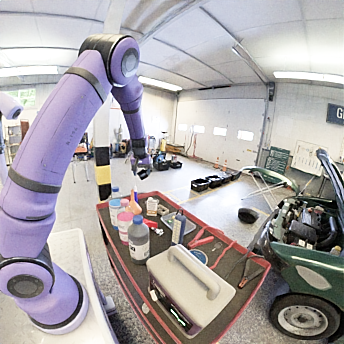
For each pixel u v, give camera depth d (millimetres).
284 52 1968
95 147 1214
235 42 2172
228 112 5387
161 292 323
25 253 143
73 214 1972
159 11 1537
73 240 479
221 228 2087
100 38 165
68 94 160
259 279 468
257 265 543
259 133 4571
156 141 8145
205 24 1821
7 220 119
